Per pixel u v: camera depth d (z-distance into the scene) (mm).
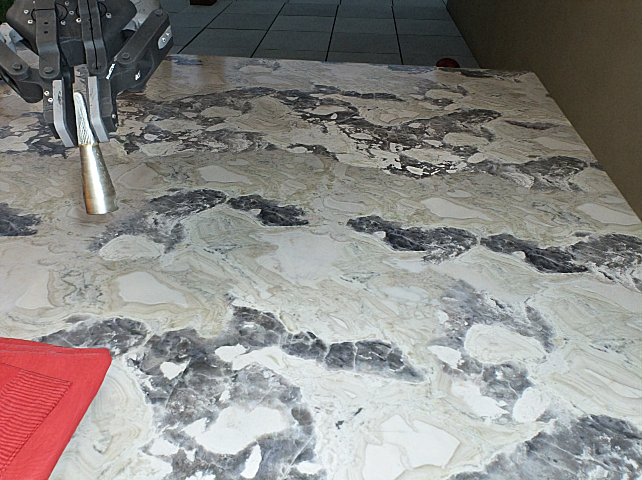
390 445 257
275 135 557
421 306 340
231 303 340
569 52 1789
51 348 301
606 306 342
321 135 559
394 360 302
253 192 458
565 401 280
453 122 593
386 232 410
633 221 427
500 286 358
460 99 654
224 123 582
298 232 408
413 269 372
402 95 663
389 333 320
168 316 329
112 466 246
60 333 316
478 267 375
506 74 738
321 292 350
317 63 769
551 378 293
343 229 412
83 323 323
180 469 245
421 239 402
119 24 328
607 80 1508
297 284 357
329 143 543
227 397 279
